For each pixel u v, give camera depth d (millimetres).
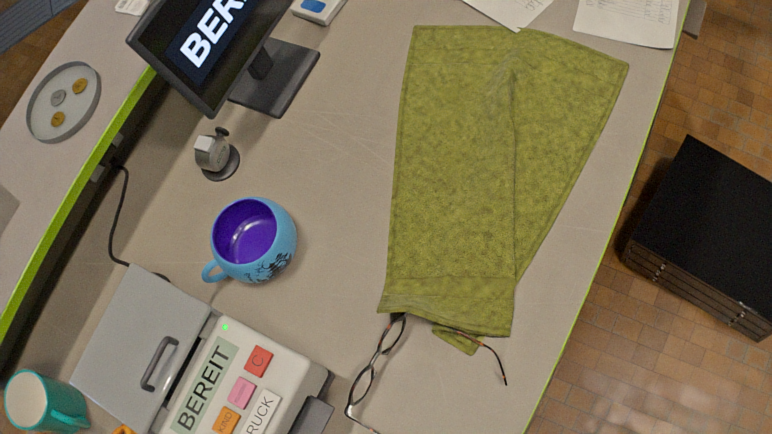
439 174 849
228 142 931
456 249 794
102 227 917
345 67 945
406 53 936
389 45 947
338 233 847
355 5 989
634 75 860
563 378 1624
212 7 776
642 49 874
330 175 881
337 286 819
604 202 800
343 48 960
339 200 864
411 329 782
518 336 756
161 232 895
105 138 796
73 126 788
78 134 799
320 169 887
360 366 775
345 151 891
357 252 832
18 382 756
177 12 739
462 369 753
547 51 893
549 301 765
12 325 854
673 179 1582
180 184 919
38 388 796
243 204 843
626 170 810
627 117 838
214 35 790
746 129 1787
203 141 865
